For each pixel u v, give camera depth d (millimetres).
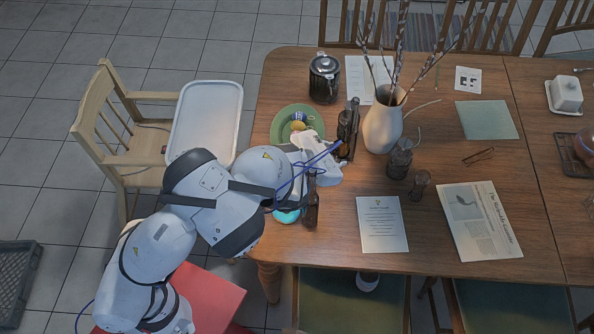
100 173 2523
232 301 1293
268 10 3403
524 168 1606
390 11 3390
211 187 772
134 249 800
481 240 1434
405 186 1562
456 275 1373
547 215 1497
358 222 1480
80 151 2616
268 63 1936
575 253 1413
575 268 1384
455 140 1682
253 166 822
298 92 1833
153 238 760
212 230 774
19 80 2963
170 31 3259
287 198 988
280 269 1711
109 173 1709
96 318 907
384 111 1458
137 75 2989
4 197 2433
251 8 3418
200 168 780
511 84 1855
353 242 1437
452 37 3200
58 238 2288
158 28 3279
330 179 1280
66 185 2477
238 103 1810
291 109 1752
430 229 1464
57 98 2866
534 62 1932
